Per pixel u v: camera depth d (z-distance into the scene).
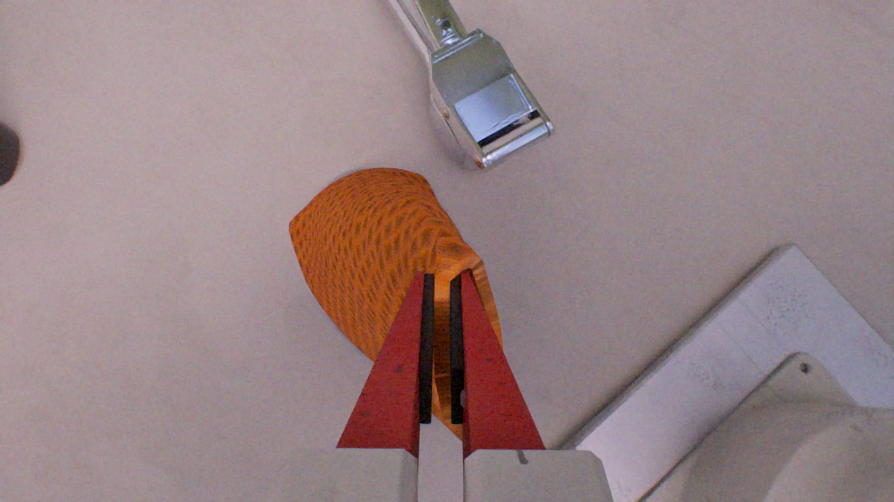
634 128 0.375
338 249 0.253
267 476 0.334
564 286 0.358
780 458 0.264
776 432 0.285
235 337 0.344
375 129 0.367
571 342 0.353
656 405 0.334
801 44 0.389
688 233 0.366
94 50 0.366
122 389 0.337
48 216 0.350
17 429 0.331
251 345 0.344
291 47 0.372
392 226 0.192
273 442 0.337
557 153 0.370
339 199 0.291
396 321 0.115
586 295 0.358
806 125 0.381
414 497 0.071
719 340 0.342
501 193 0.365
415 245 0.162
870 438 0.262
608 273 0.360
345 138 0.365
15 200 0.350
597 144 0.372
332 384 0.343
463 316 0.117
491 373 0.099
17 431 0.331
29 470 0.329
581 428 0.346
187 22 0.372
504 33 0.380
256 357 0.343
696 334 0.342
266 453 0.336
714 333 0.342
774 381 0.335
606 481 0.073
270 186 0.359
